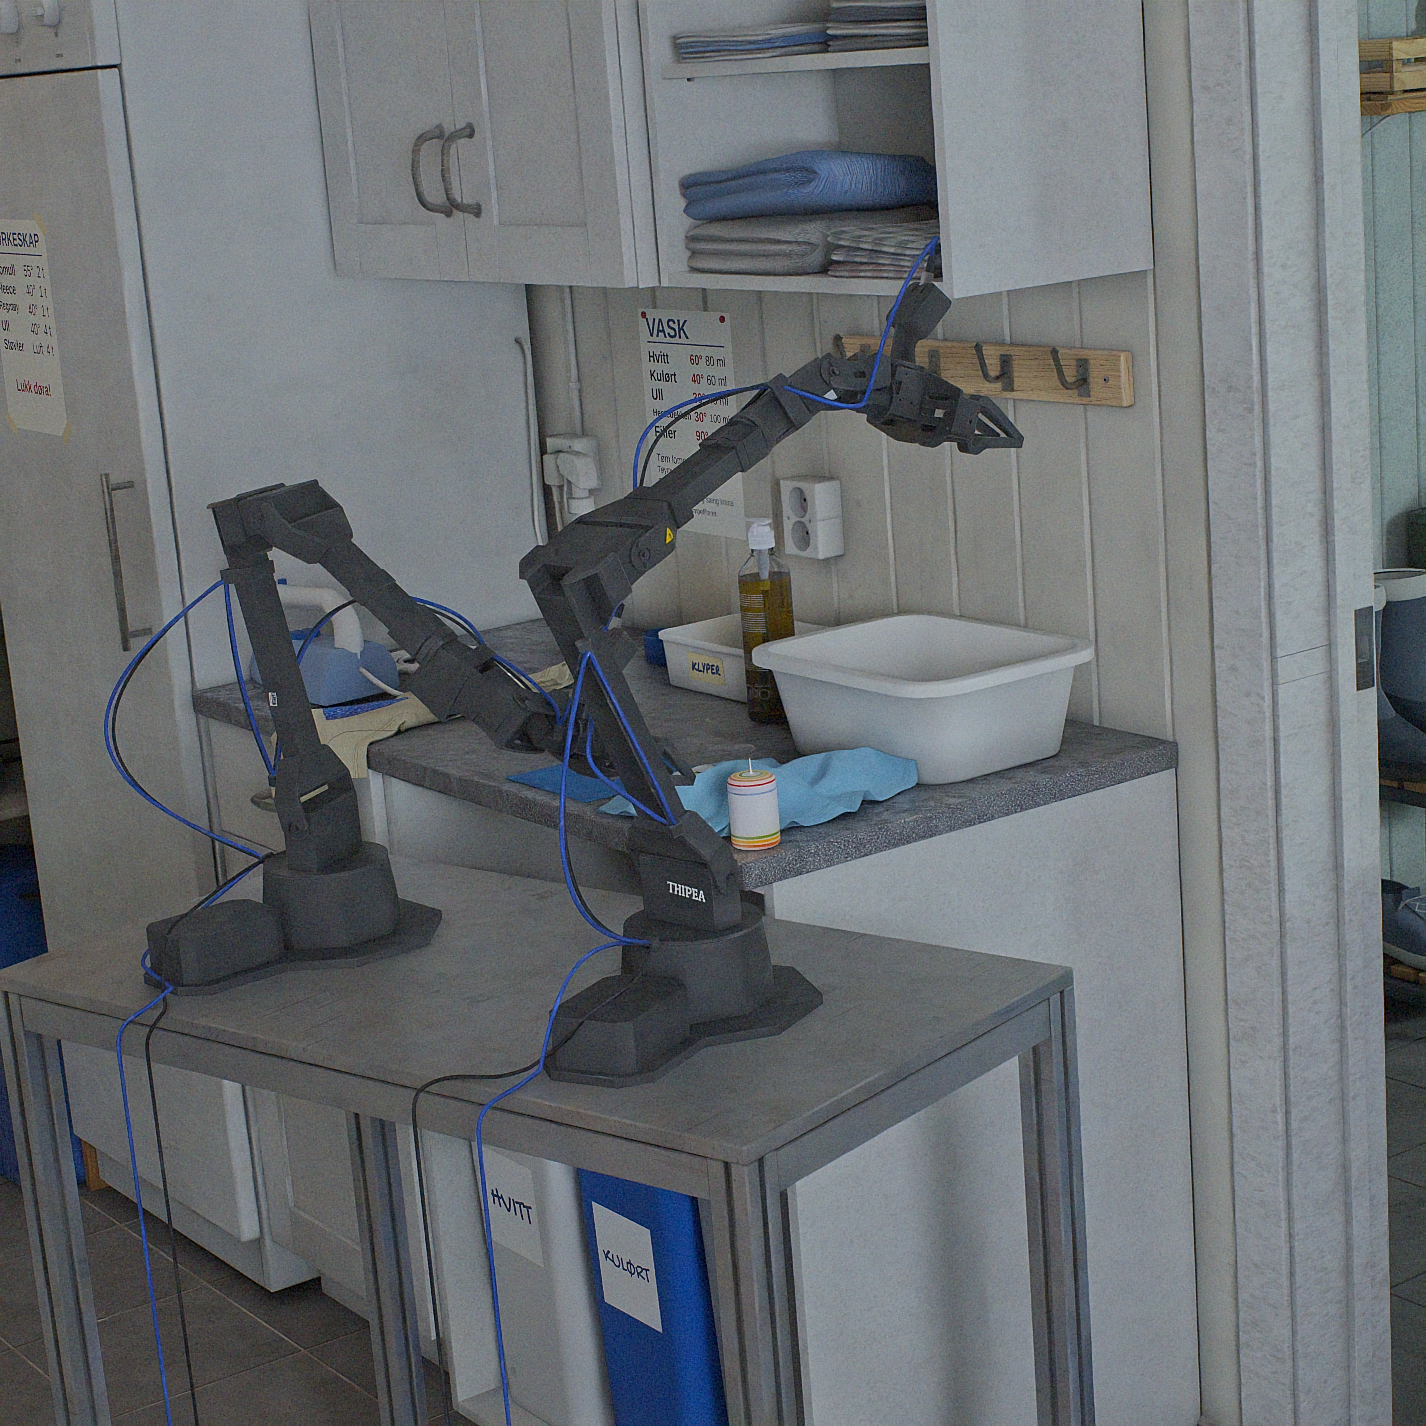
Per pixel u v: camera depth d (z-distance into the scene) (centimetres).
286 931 279.3
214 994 270.0
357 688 367.2
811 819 296.6
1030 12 290.6
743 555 378.2
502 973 269.5
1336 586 304.4
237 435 383.7
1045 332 321.8
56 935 438.0
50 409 399.2
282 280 384.2
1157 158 302.2
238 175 378.3
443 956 276.0
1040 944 310.2
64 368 392.5
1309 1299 320.5
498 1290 363.3
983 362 322.9
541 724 272.8
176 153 372.8
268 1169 399.8
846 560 360.2
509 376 407.0
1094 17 295.7
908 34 294.7
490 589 410.2
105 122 366.8
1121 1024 319.2
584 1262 349.3
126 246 370.8
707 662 355.9
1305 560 302.7
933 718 303.7
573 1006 241.9
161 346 375.5
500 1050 248.7
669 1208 324.2
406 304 395.7
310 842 277.9
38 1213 287.4
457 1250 366.1
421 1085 245.0
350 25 372.2
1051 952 311.3
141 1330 401.9
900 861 296.8
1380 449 488.7
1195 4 291.8
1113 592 321.2
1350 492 303.5
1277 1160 315.8
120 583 381.7
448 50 352.7
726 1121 228.3
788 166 309.4
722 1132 226.0
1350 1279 323.2
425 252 366.4
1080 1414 266.3
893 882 296.7
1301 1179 316.7
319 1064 253.0
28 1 378.5
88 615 402.7
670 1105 232.7
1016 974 257.5
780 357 363.0
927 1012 249.6
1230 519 302.4
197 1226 423.8
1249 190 291.3
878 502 352.6
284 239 383.5
